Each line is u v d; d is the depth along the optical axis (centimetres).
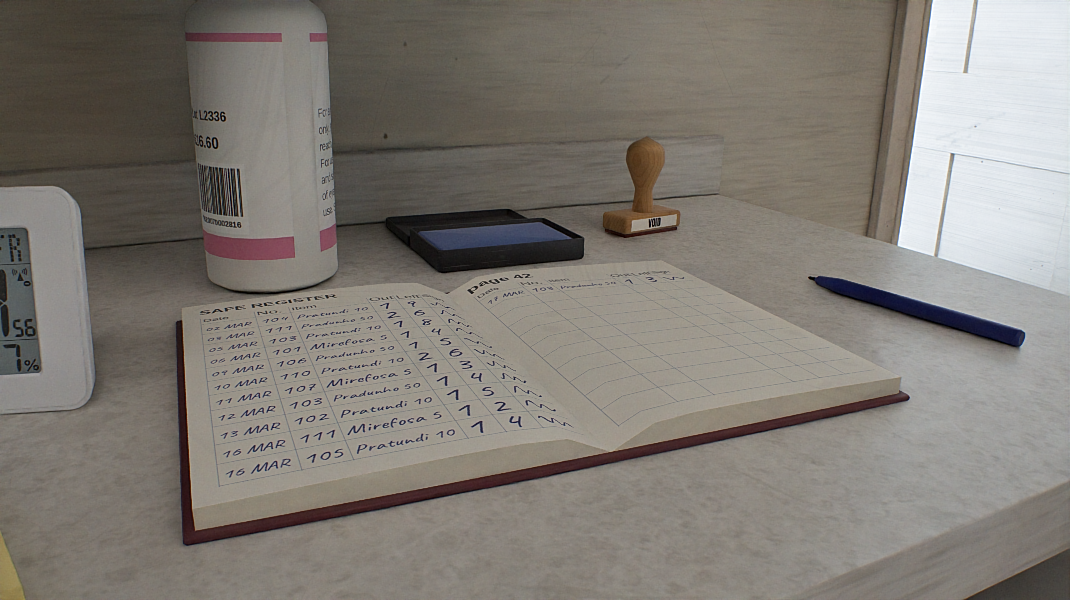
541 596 23.8
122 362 39.4
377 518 27.4
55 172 56.5
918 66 92.9
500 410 32.5
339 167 65.7
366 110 66.9
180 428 32.5
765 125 86.6
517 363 39.6
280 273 49.4
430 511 27.9
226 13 44.6
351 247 61.1
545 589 24.1
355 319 42.2
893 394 37.1
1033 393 38.2
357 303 44.6
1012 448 32.9
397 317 42.6
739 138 85.5
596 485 29.8
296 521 26.7
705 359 38.0
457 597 23.6
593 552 25.9
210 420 31.4
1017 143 171.0
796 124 88.6
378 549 25.8
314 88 48.0
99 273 53.4
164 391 36.4
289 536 26.3
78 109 57.3
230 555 25.2
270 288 49.4
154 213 60.3
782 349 39.8
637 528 27.2
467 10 68.4
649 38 77.2
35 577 23.7
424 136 69.8
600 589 24.1
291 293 50.3
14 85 55.0
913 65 92.8
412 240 60.1
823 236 68.0
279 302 44.7
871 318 48.2
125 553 25.1
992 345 44.3
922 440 33.5
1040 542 30.7
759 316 44.6
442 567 25.0
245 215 47.9
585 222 70.8
